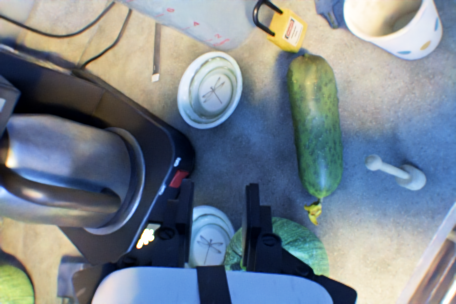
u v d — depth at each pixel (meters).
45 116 0.577
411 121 0.499
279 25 0.560
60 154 0.549
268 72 0.609
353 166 0.525
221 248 0.590
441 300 0.544
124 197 0.620
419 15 0.424
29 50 0.765
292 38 0.573
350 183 0.523
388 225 0.493
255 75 0.619
